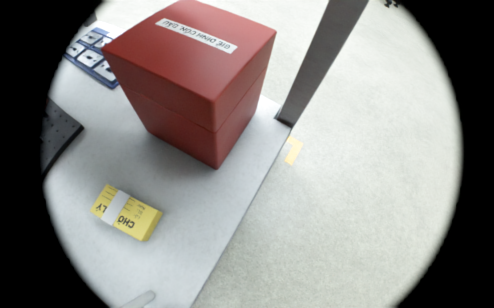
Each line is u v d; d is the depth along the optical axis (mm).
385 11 1272
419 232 477
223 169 311
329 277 399
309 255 416
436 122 720
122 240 241
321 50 231
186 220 268
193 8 224
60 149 271
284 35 801
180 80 164
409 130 658
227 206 286
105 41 399
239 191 299
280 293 372
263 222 436
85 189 261
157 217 251
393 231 469
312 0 1054
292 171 506
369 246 443
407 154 601
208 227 268
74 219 239
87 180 268
